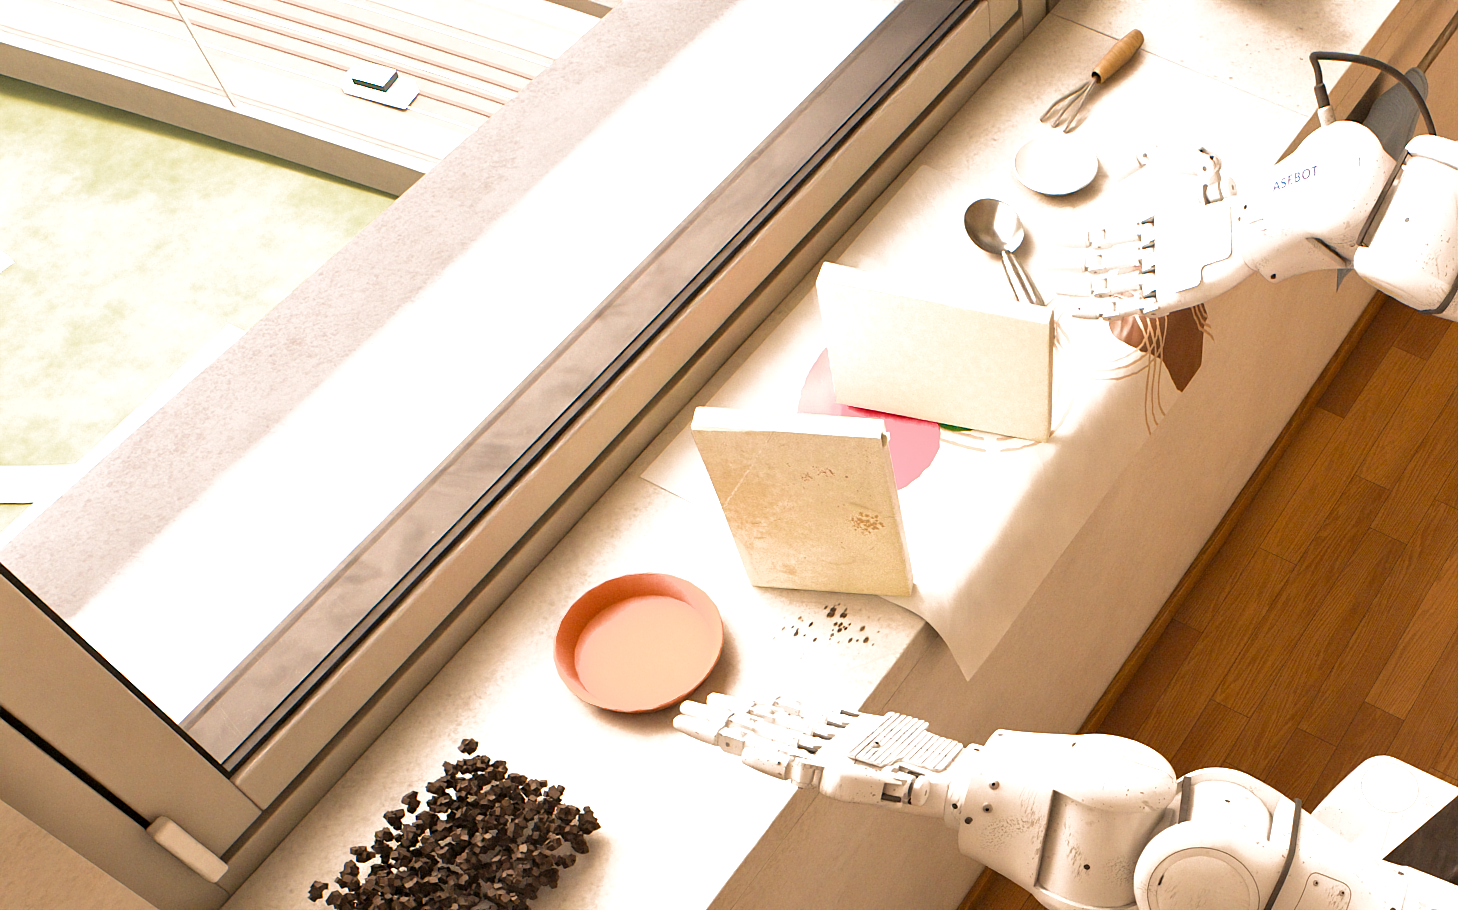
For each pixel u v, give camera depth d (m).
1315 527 2.212
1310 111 1.586
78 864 0.627
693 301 1.331
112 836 1.027
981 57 1.564
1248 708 2.072
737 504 1.190
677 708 1.242
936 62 1.491
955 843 1.744
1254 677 2.094
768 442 1.117
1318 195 1.014
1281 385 2.105
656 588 1.279
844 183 1.447
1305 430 2.292
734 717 0.875
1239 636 2.123
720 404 1.383
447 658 1.253
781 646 1.272
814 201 1.416
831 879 1.434
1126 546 1.794
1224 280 1.109
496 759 1.215
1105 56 1.584
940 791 0.841
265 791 1.138
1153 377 1.450
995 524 1.332
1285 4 1.660
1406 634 2.135
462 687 1.244
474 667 1.252
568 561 1.302
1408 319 2.400
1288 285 1.889
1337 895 0.815
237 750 1.114
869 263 1.467
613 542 1.313
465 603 1.248
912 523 1.332
